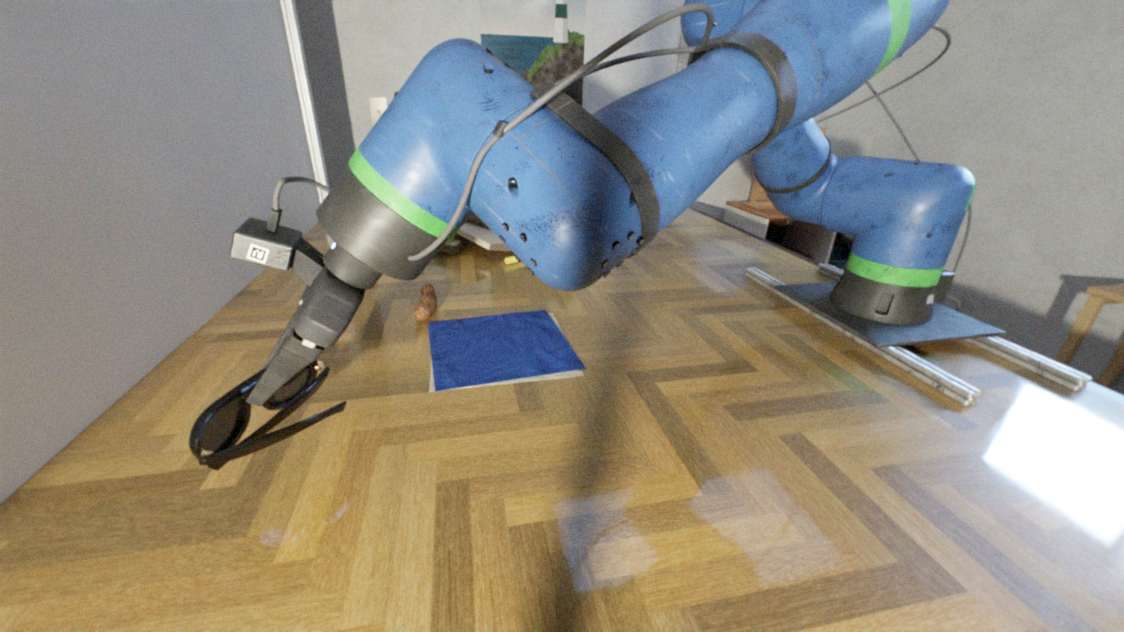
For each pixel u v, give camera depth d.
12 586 0.352
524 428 0.534
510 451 0.498
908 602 0.353
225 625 0.328
